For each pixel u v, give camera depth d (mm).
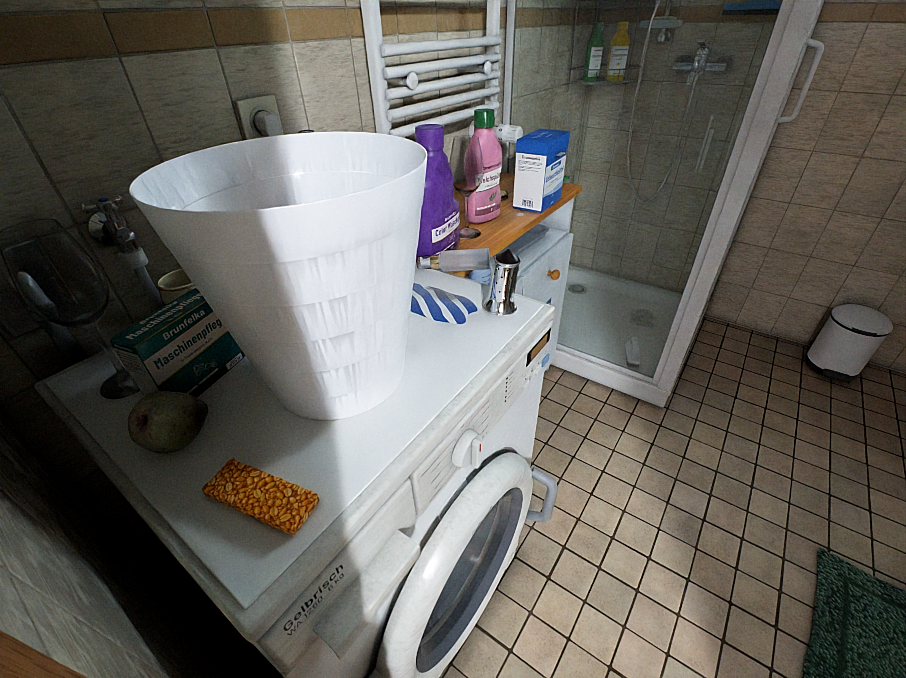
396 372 538
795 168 1643
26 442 653
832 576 1126
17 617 185
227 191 503
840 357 1697
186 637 593
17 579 218
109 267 671
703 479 1396
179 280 680
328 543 399
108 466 476
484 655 1027
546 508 865
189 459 478
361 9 820
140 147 650
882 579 1126
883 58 1362
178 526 413
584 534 1262
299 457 476
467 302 706
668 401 1684
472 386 564
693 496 1349
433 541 591
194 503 433
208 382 569
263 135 781
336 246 350
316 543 399
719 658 1003
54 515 429
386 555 477
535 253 1324
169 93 657
